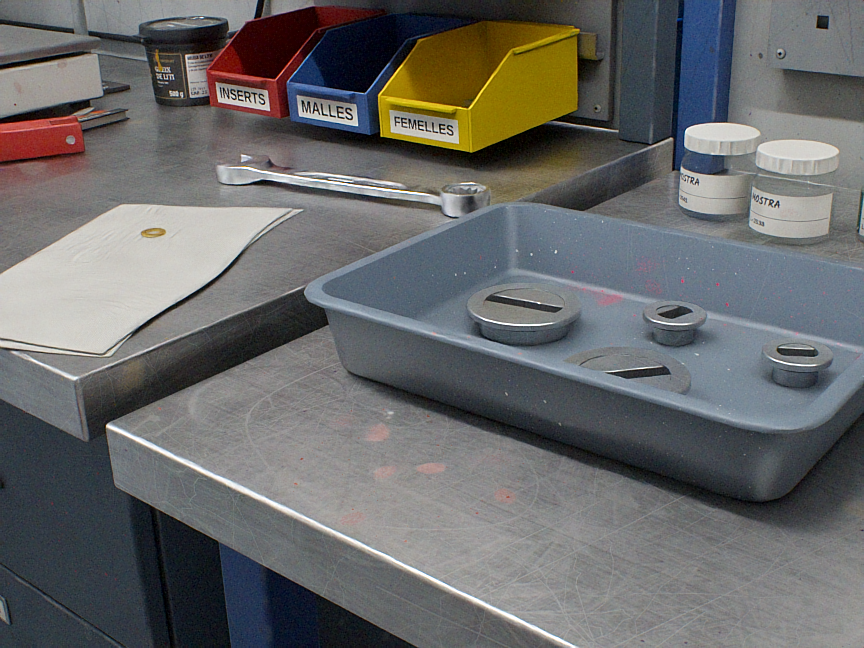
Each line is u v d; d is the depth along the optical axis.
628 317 0.709
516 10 1.100
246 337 0.702
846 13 0.888
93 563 0.749
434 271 0.727
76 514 0.743
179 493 0.579
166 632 0.741
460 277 0.748
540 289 0.713
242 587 0.656
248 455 0.571
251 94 1.120
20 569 0.831
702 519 0.505
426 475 0.548
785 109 0.969
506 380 0.573
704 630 0.435
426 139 0.991
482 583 0.467
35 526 0.790
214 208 0.888
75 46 1.225
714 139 0.866
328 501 0.529
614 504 0.519
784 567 0.471
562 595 0.458
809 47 0.916
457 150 1.041
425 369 0.608
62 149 1.065
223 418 0.609
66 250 0.805
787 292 0.674
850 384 0.512
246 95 1.126
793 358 0.610
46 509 0.770
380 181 0.908
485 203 0.853
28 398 0.657
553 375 0.550
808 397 0.602
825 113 0.948
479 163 0.997
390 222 0.849
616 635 0.434
